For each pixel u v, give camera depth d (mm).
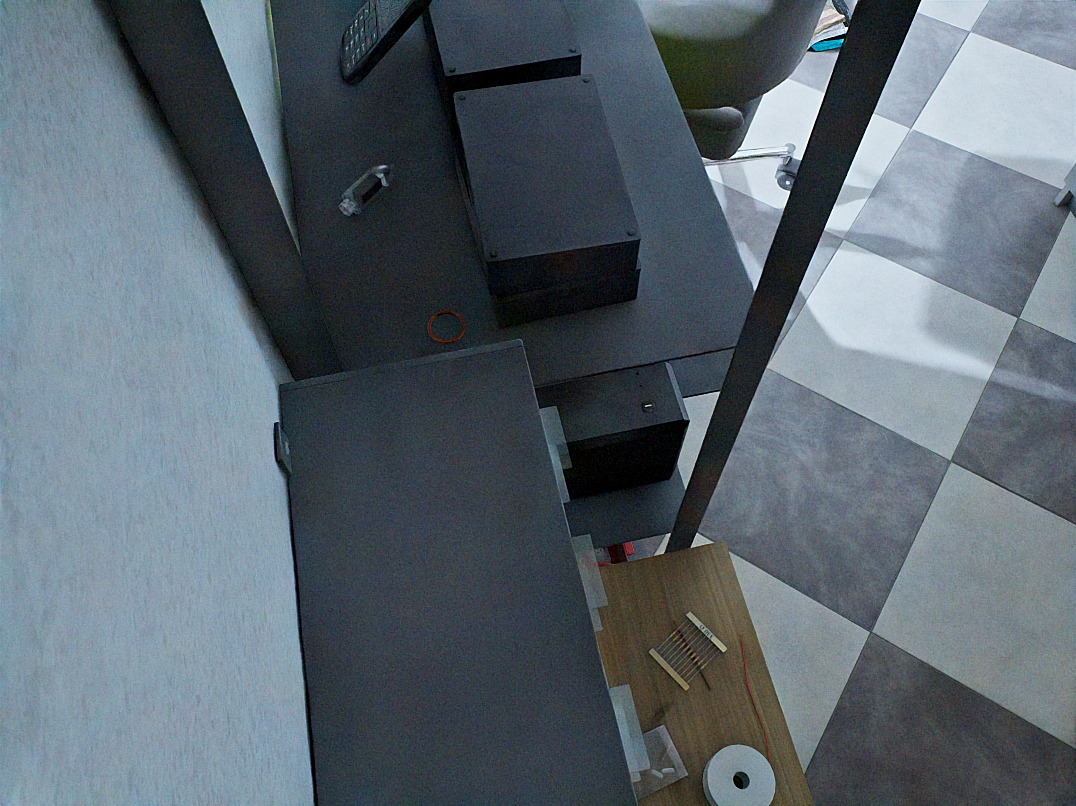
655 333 690
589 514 1046
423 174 768
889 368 2062
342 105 806
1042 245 2223
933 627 1782
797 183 526
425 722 449
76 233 273
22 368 221
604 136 679
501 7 747
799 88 2485
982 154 2365
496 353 551
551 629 470
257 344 511
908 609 1799
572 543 493
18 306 225
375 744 444
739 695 949
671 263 721
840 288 2168
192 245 409
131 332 304
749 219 2270
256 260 482
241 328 477
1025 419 1998
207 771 295
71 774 206
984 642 1768
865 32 436
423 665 462
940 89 2478
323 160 776
